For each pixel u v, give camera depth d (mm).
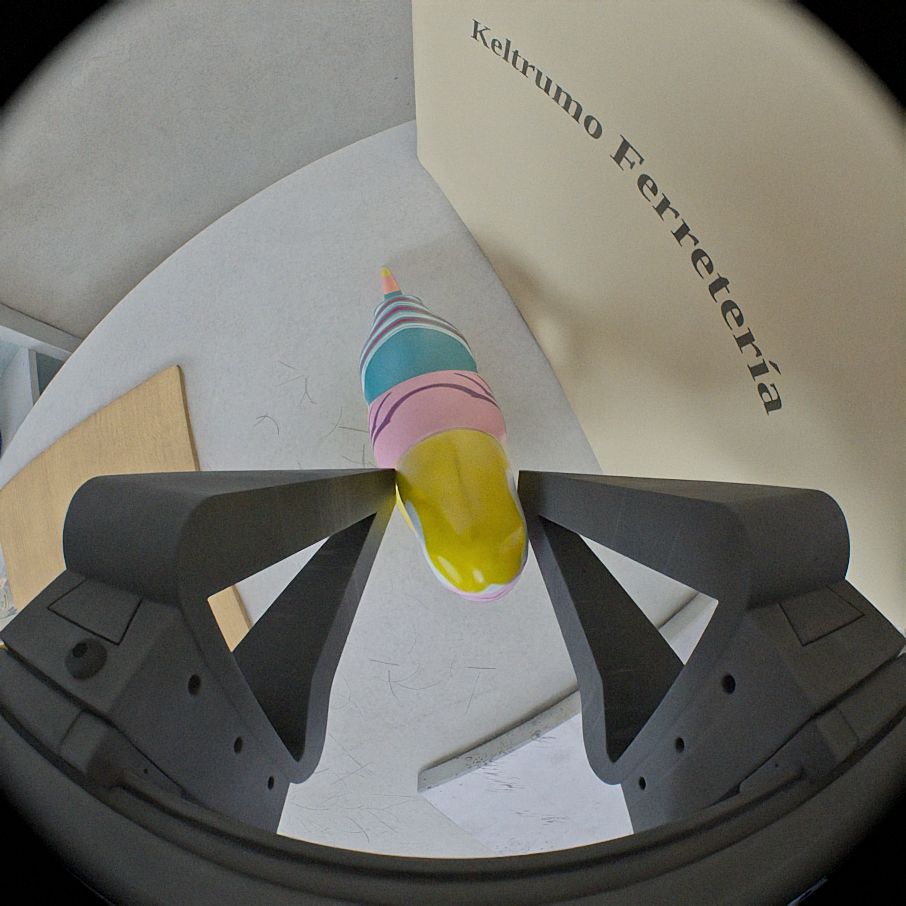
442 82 107
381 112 520
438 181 177
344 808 156
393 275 165
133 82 188
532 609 170
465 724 164
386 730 162
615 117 58
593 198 85
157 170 355
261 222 180
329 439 173
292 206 181
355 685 164
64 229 298
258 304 176
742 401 72
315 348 176
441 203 184
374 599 168
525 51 63
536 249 131
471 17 64
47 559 153
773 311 52
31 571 151
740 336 64
